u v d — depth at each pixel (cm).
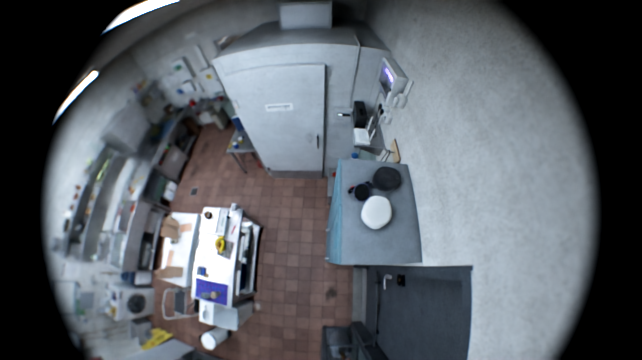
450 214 51.8
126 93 135.7
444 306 61.2
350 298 220.8
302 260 240.0
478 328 29.2
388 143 115.2
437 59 44.1
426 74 55.0
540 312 13.0
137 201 179.6
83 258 94.6
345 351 145.3
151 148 225.1
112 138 121.6
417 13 42.7
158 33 100.2
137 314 152.2
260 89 117.4
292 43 85.6
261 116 149.4
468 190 42.3
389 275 135.6
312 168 251.7
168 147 235.0
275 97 127.5
